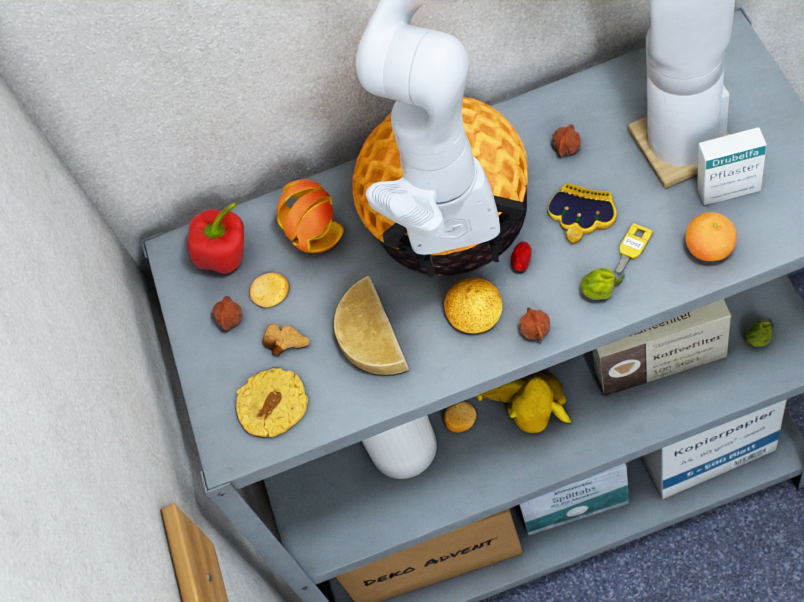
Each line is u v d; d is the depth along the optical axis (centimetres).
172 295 162.4
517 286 153.5
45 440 105.9
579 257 153.9
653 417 184.4
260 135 161.6
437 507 183.6
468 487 184.2
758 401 182.6
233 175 166.3
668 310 148.3
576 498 207.8
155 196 164.7
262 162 166.1
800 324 187.5
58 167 149.7
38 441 104.0
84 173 156.7
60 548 99.4
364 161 152.2
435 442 187.3
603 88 166.3
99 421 124.9
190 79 149.4
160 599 122.3
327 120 163.5
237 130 159.4
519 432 187.1
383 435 172.4
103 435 124.4
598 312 149.6
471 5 154.7
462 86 111.1
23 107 143.7
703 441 199.6
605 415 185.9
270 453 148.3
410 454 180.0
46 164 144.2
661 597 217.6
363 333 150.8
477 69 164.9
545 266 154.2
